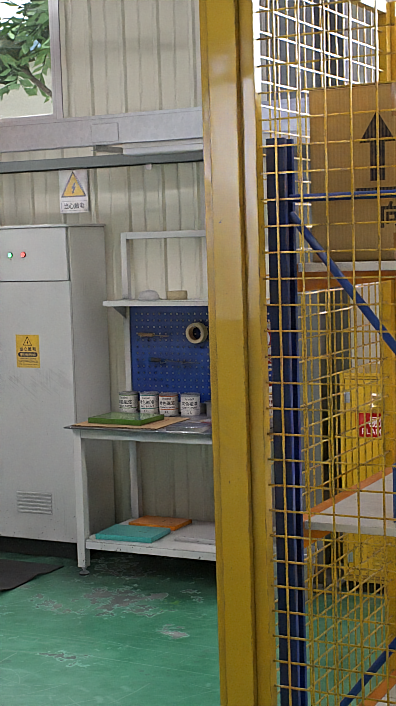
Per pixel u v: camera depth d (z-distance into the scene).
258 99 2.401
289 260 2.583
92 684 5.218
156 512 7.489
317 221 2.598
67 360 7.142
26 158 7.664
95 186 7.459
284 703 2.629
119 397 7.291
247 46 2.383
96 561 7.223
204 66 2.444
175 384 7.276
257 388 2.441
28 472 7.336
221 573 2.532
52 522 7.293
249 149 2.401
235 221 2.412
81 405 7.217
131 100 7.308
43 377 7.227
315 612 6.114
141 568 7.036
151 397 7.207
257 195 2.403
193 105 7.113
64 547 7.319
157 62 7.191
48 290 7.156
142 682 5.222
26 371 7.276
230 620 2.498
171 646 5.671
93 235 7.309
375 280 3.010
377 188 2.306
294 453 2.618
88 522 6.932
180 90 7.159
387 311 3.357
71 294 7.114
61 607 6.333
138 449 7.413
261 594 2.478
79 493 6.886
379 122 2.518
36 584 6.776
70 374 7.141
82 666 5.443
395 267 2.488
